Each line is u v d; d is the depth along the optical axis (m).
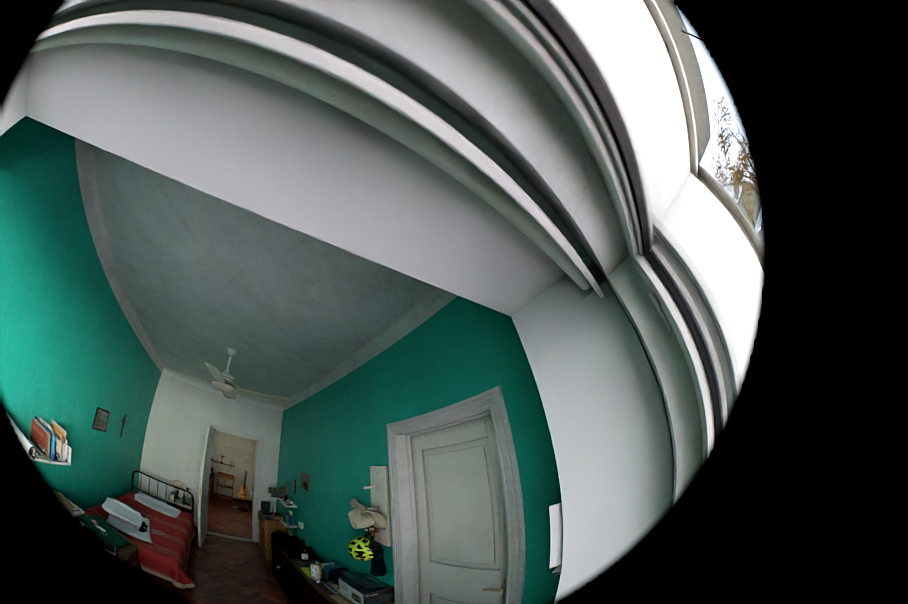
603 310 0.362
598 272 0.381
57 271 0.583
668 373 0.124
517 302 0.553
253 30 0.101
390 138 0.285
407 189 0.337
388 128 0.200
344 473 1.502
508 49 0.113
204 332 1.935
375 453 1.343
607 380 0.289
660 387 0.157
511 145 0.179
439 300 1.491
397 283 1.462
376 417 1.531
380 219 0.371
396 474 1.079
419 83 0.236
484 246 0.415
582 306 0.417
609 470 0.161
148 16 0.063
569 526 0.131
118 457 1.010
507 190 0.193
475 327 1.151
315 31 0.194
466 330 1.198
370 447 1.419
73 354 0.719
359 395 1.856
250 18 0.165
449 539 0.603
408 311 1.674
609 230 0.227
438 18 0.104
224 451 4.728
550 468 0.470
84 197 0.746
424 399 1.236
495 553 0.369
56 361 0.492
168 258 1.266
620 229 0.226
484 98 0.142
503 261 0.445
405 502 0.934
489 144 0.287
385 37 0.116
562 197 0.198
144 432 1.988
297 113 0.257
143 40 0.097
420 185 0.332
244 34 0.102
